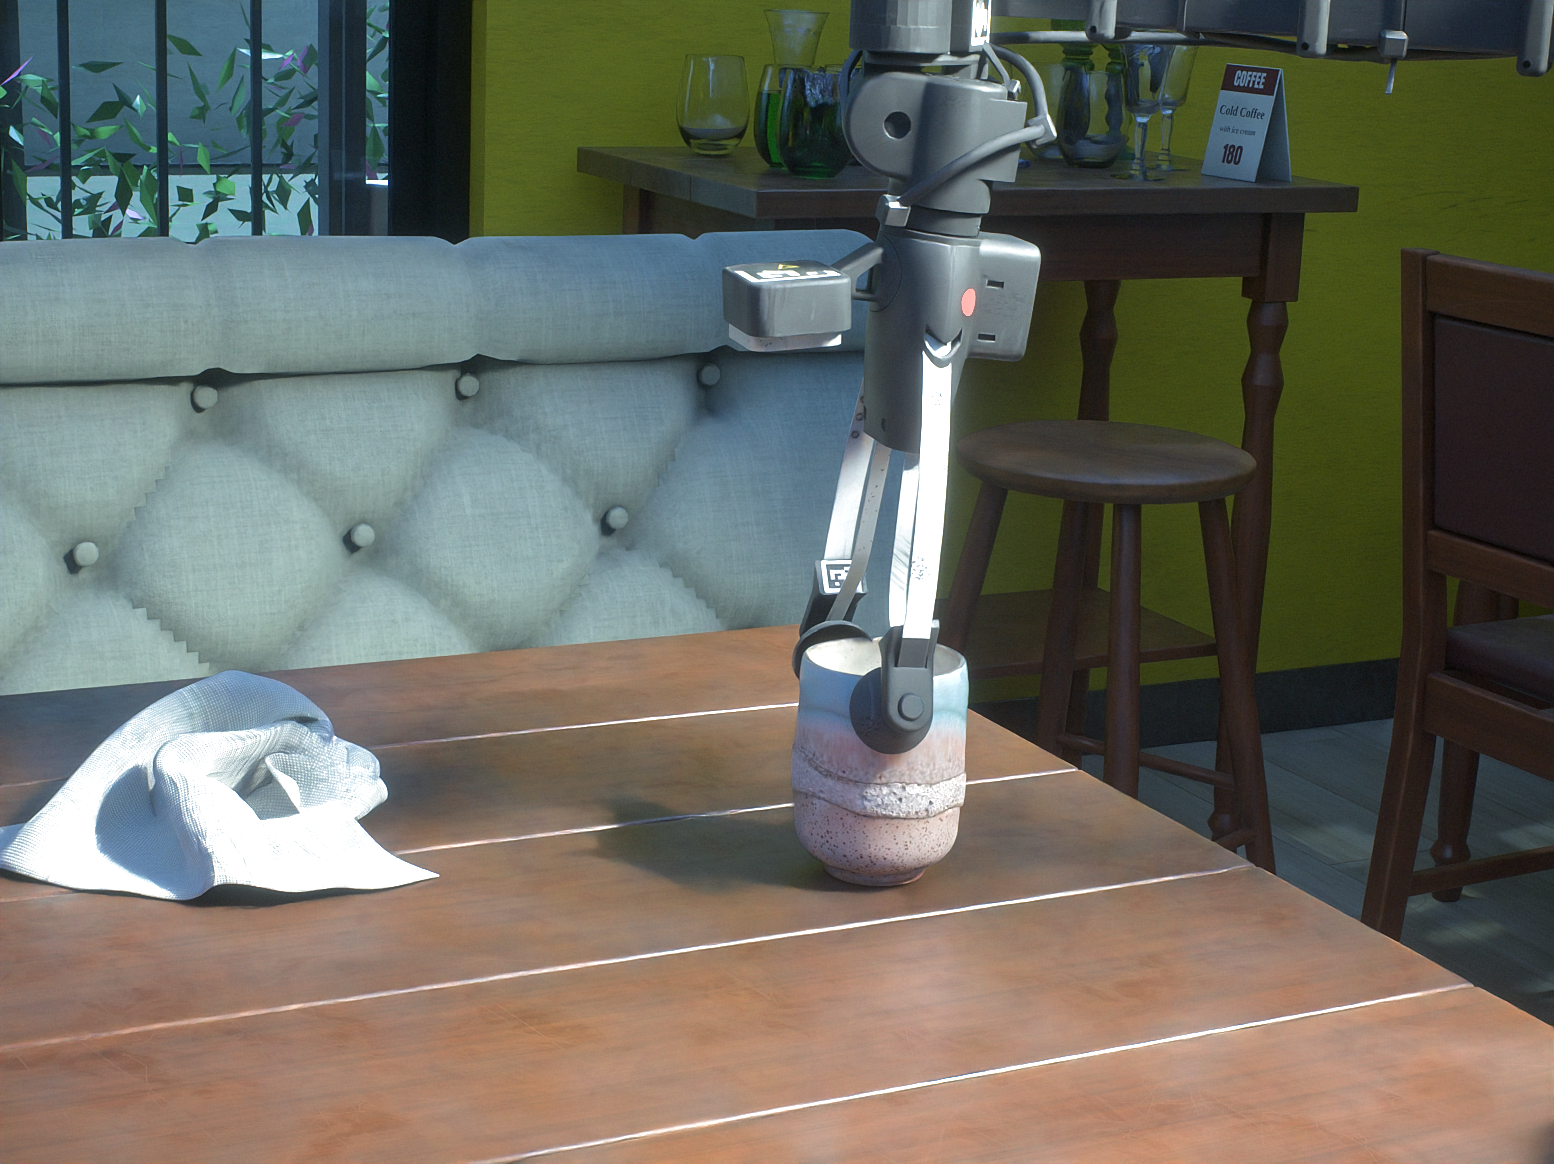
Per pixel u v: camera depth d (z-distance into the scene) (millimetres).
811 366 2504
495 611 2314
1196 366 3877
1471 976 3160
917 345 1166
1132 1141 989
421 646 2280
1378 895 2966
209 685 1316
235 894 1197
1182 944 1185
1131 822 1345
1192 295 3844
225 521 2219
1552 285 2612
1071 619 3128
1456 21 1149
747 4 3424
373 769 1310
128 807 1262
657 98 3399
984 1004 1110
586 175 3381
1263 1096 1032
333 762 1287
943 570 3765
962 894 1235
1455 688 2870
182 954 1126
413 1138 967
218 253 2249
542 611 2335
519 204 3350
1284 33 1175
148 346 2199
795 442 2467
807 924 1190
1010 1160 970
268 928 1159
